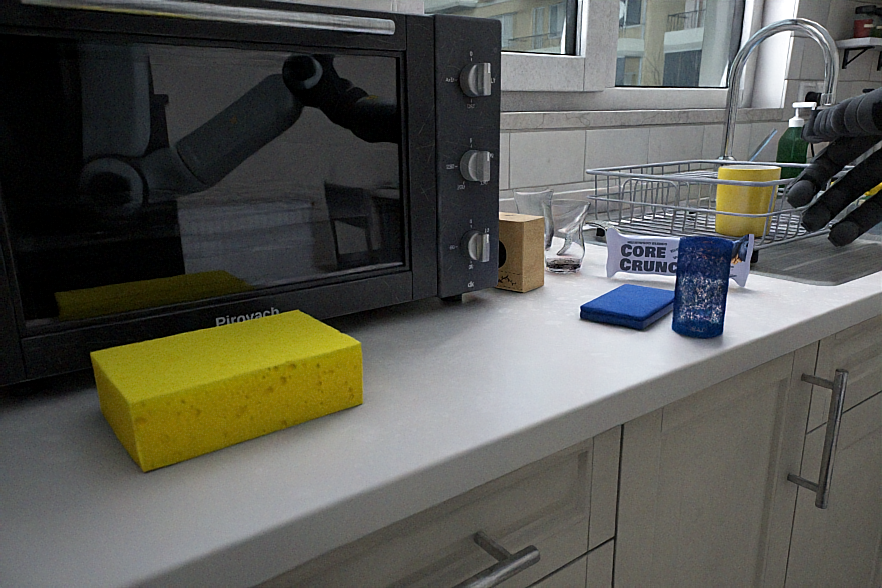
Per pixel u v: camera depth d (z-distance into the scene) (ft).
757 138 5.461
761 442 2.379
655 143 4.678
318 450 1.300
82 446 1.334
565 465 1.753
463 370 1.696
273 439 1.347
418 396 1.542
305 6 1.681
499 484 1.571
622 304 2.103
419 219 2.032
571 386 1.589
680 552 2.187
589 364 1.727
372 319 2.133
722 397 2.134
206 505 1.123
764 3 5.592
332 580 1.352
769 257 2.982
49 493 1.170
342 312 1.936
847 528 3.096
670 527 2.132
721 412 2.203
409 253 2.052
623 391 1.571
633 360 1.751
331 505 1.124
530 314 2.165
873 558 3.412
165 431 1.232
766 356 1.970
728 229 3.054
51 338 1.495
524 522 1.684
